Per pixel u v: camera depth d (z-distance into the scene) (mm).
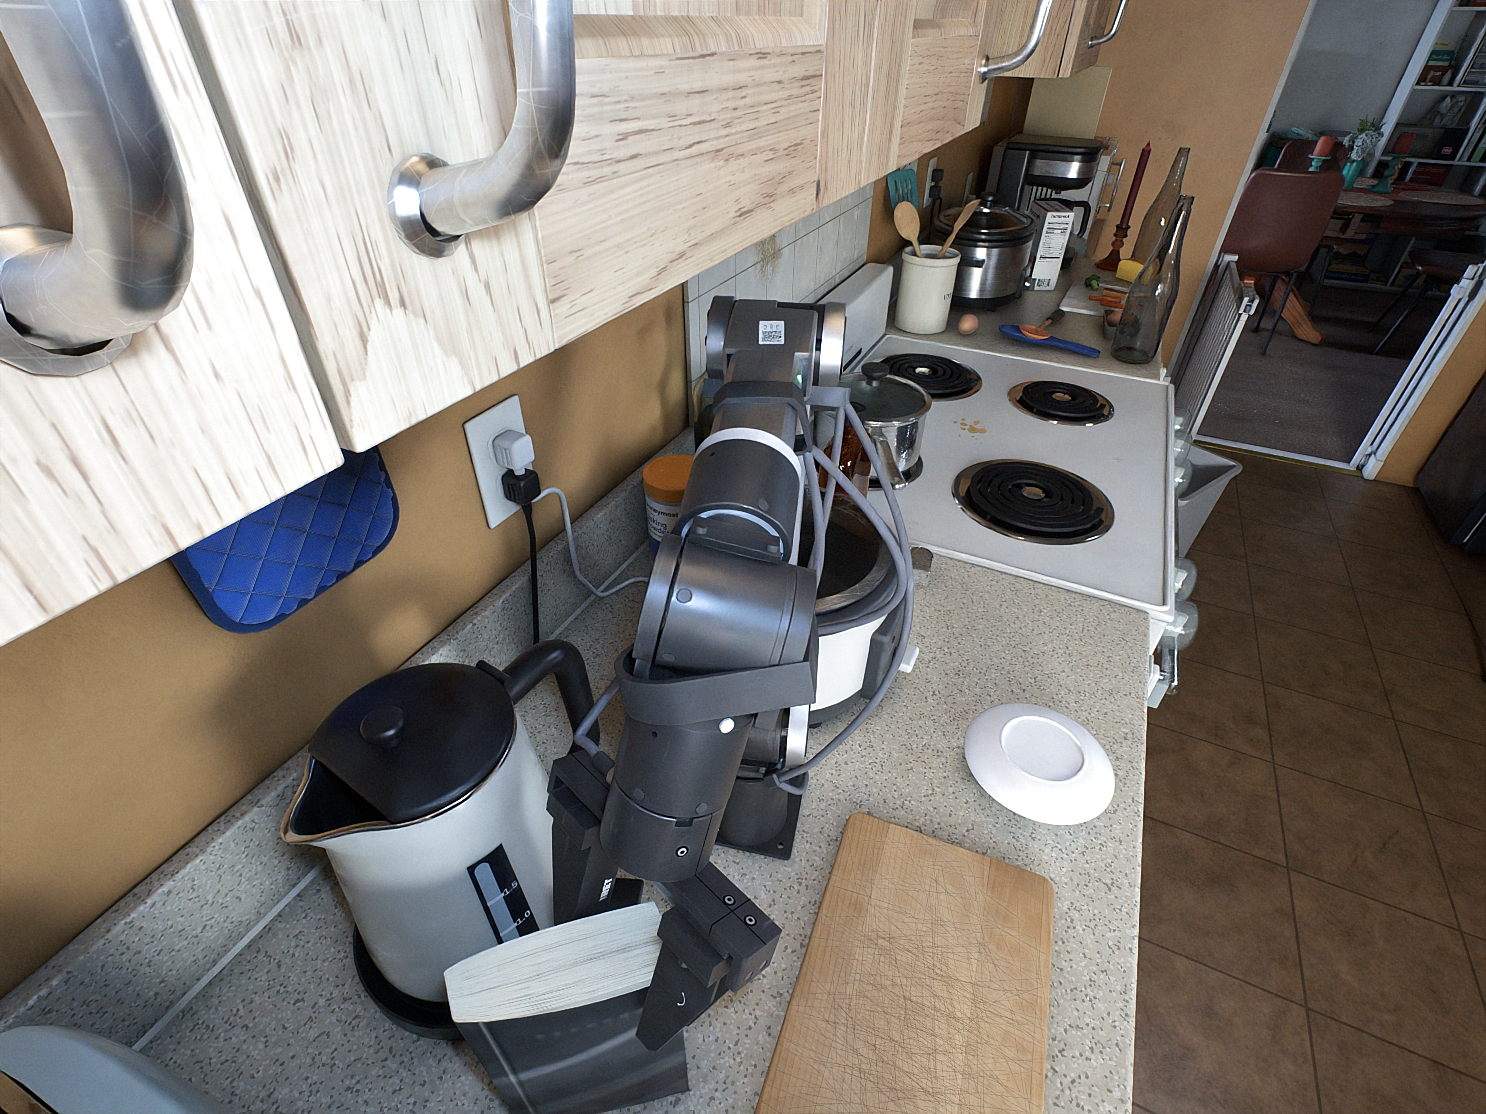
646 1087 445
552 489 716
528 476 676
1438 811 1671
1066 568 920
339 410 151
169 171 78
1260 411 3384
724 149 262
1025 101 2719
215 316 124
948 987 504
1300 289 4944
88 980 442
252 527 454
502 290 182
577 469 799
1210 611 2231
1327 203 3469
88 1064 316
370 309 150
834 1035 480
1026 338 1519
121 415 115
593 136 197
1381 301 4750
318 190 134
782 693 296
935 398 1320
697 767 309
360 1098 462
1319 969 1389
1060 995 515
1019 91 2711
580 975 361
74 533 114
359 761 408
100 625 414
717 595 289
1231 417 3329
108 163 74
